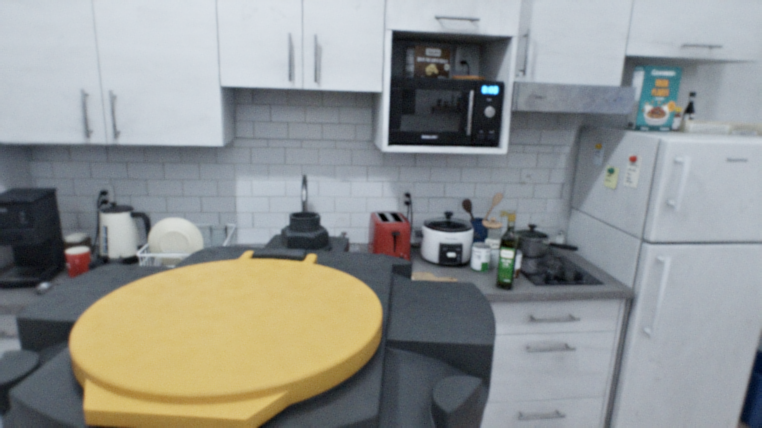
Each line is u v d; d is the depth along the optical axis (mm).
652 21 1946
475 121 1918
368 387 714
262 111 2141
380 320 825
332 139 2211
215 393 614
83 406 649
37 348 950
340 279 987
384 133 1860
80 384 695
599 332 1965
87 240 2110
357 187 2284
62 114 1744
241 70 1787
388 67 1801
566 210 2470
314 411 657
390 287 1129
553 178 2405
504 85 1920
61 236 1869
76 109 1746
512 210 2417
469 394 804
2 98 1705
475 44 2192
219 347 717
